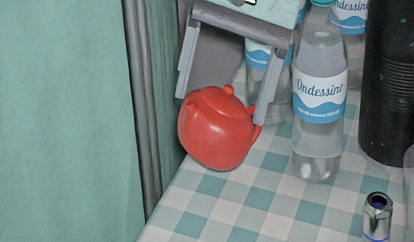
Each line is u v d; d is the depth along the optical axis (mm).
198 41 1450
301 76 704
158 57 1035
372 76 736
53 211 813
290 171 780
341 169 777
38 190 784
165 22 1167
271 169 785
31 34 715
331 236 693
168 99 1166
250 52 813
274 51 692
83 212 857
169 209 742
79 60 772
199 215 731
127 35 822
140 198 931
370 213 655
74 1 742
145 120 881
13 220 771
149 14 927
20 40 703
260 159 801
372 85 741
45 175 785
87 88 795
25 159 757
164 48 1120
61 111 780
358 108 872
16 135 738
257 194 752
